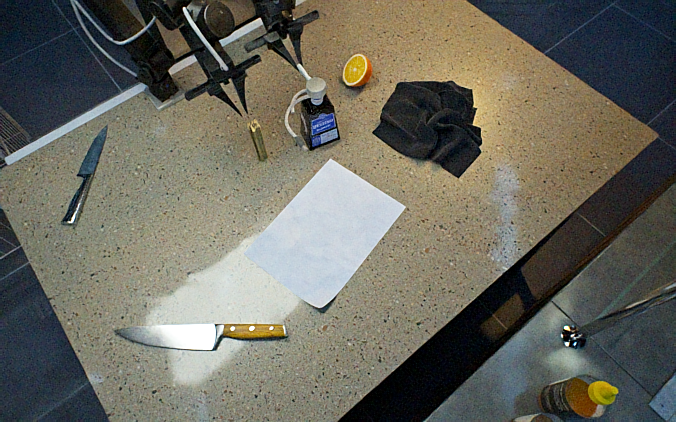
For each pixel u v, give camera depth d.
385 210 0.985
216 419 0.803
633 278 0.887
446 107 1.094
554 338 0.839
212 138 1.091
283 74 1.179
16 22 2.655
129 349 0.865
